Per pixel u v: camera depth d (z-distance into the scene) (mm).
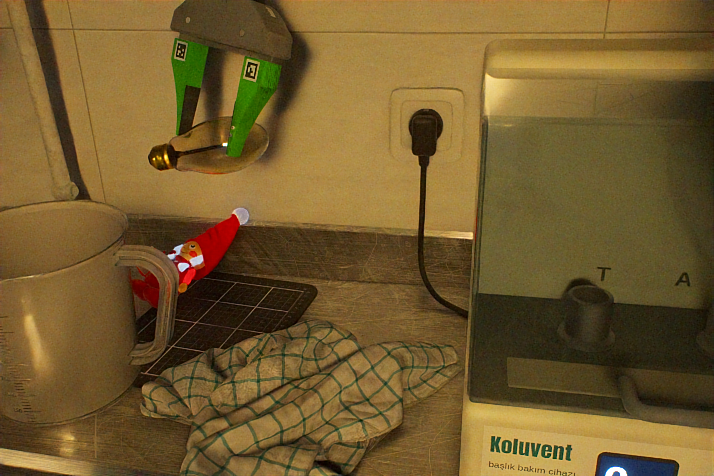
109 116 843
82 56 818
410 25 734
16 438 597
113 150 861
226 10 622
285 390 597
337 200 833
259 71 608
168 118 830
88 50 813
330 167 817
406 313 778
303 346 636
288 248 849
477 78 743
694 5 678
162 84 813
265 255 860
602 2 691
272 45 598
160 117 831
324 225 840
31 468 557
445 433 590
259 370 612
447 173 793
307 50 765
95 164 874
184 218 870
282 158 823
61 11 800
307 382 604
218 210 869
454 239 804
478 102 754
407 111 763
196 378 624
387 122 782
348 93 776
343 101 781
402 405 599
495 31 721
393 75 759
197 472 492
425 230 820
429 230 820
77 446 585
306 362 642
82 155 872
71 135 863
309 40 760
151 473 532
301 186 834
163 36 789
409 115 764
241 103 624
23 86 848
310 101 788
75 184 892
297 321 765
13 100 858
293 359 625
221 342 724
